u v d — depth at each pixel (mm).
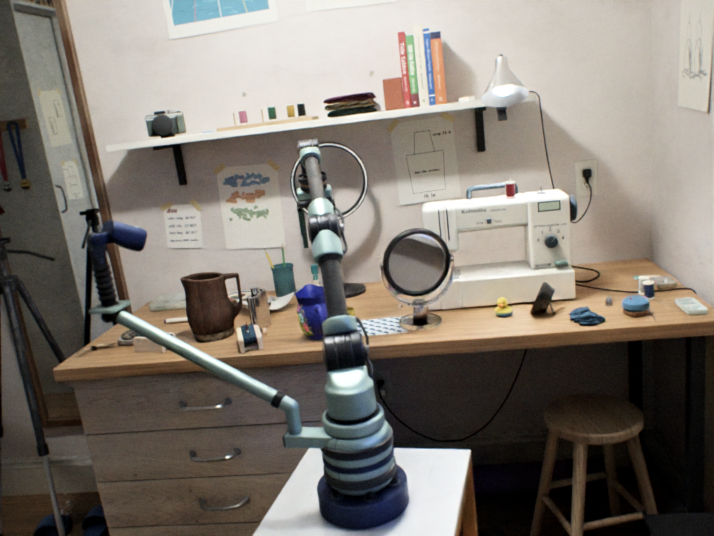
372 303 2021
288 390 1764
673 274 1979
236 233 2301
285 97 2163
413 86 1946
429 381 2370
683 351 1949
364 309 1970
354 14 2073
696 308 1633
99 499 2573
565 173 2130
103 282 1276
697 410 1649
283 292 2204
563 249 1814
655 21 1946
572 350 2282
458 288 1842
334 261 1311
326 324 1258
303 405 1771
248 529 1893
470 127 2124
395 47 2085
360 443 1204
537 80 2065
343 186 2219
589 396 1922
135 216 2327
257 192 2256
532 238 1816
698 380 1628
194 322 1826
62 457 2621
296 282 2327
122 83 2209
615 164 2106
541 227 1804
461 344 1637
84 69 2211
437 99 1949
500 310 1746
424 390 2381
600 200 2140
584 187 2129
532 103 2085
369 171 2197
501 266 1923
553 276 1804
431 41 1909
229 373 1256
